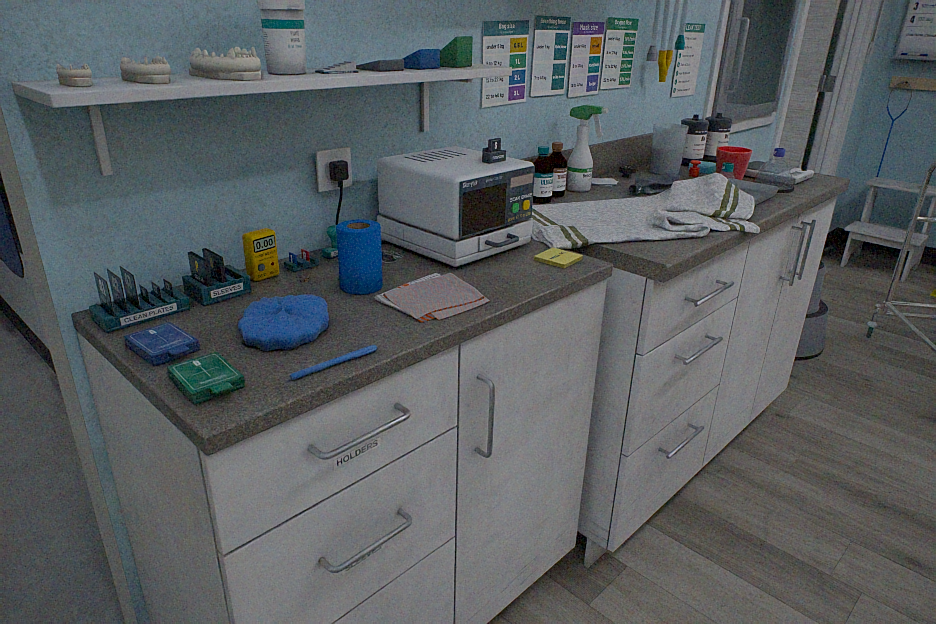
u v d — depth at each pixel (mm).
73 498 1991
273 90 1048
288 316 1029
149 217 1147
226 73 1030
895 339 3128
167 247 1186
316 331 1020
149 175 1125
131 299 1085
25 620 1596
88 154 1048
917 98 3911
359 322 1095
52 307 1089
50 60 974
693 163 2092
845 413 2527
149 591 1306
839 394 2655
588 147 1864
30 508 1948
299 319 1029
